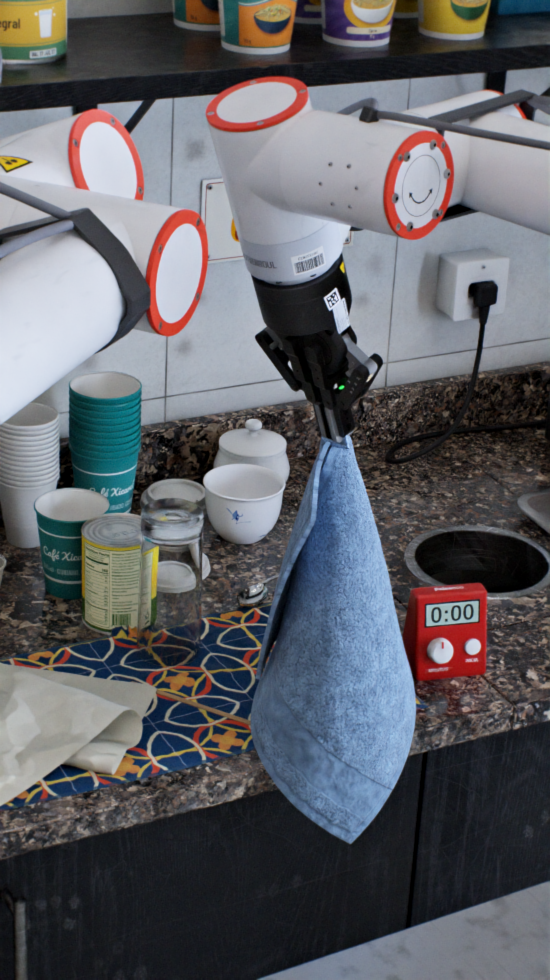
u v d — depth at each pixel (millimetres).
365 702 1716
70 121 1282
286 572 1643
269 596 2044
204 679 1879
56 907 1749
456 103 1463
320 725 1717
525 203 1414
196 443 2277
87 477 2119
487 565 2219
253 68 1857
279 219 1471
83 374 2131
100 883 1761
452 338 2414
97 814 1690
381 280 2328
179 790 1723
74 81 1779
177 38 1947
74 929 1770
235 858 1825
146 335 2211
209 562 2106
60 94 1778
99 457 2102
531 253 2415
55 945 1768
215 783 1738
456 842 1956
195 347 2248
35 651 1920
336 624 1683
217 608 2016
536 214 1412
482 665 1918
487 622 2016
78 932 1774
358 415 2369
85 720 1753
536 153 1406
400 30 2027
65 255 1116
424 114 1431
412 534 2189
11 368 1040
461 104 1462
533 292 2443
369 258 2307
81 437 2097
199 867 1809
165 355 2233
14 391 1047
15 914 1677
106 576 1927
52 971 1779
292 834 1846
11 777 1703
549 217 1405
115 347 2199
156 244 1153
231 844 1815
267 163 1433
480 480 2325
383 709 1733
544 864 2032
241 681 1887
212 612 2008
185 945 1843
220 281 2226
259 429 2220
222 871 1825
